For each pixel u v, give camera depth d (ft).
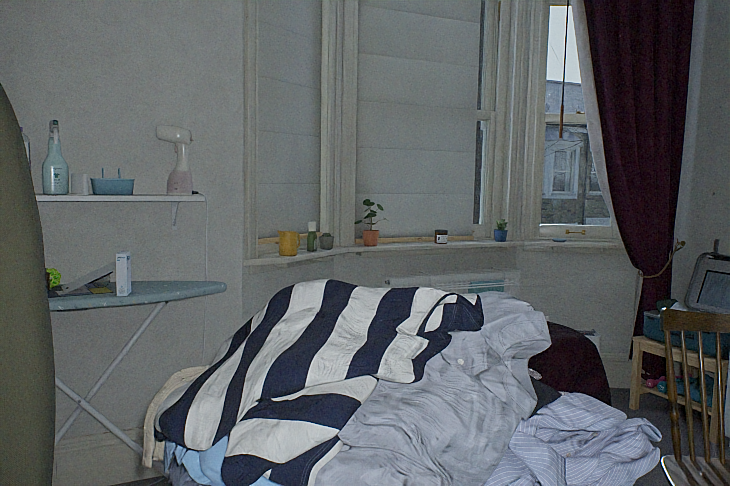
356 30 11.038
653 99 11.480
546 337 3.031
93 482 8.409
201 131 8.617
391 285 11.212
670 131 11.917
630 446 3.450
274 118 9.588
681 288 12.721
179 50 8.376
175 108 8.433
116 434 7.818
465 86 12.106
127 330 8.463
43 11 7.630
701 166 12.249
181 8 8.331
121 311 8.403
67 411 8.236
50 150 7.510
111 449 8.467
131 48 8.112
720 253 11.949
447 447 2.666
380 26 11.179
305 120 10.266
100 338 8.322
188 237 8.692
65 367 8.169
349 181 11.077
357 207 11.337
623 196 11.546
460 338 2.984
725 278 11.587
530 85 12.537
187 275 8.741
